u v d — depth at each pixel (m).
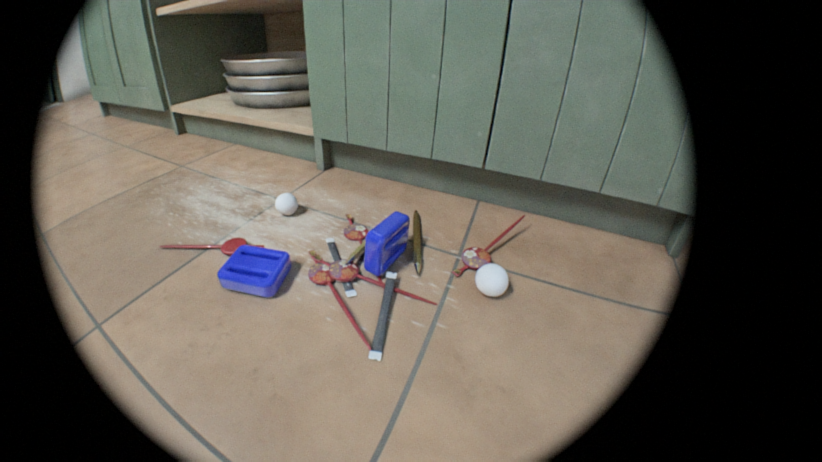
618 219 0.423
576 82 0.344
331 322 0.311
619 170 0.358
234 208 0.514
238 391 0.241
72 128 1.058
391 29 0.431
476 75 0.401
